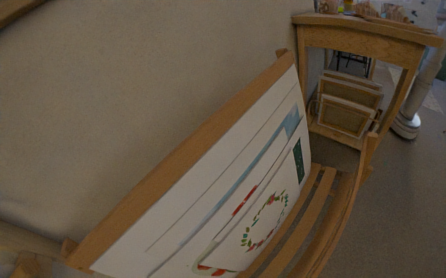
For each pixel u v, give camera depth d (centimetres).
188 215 20.3
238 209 26.9
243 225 28.1
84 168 19.7
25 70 8.1
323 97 77.0
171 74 27.1
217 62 34.1
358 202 60.0
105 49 16.7
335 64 174.9
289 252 34.9
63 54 12.0
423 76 37.1
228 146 23.1
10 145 8.2
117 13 15.2
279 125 31.7
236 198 25.8
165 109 29.0
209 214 22.9
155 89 25.9
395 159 61.4
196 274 23.2
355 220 54.0
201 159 20.4
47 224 13.6
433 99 62.4
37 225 11.8
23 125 9.7
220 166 22.8
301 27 55.1
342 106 71.8
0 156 6.8
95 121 19.6
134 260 15.2
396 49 26.8
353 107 64.6
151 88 25.2
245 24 35.5
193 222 21.1
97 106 19.1
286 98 32.2
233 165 24.4
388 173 59.3
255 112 25.9
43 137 12.9
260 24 39.8
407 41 21.0
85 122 18.3
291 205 45.3
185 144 19.1
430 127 52.6
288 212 45.1
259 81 26.3
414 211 33.5
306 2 61.4
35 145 11.8
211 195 22.5
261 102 26.6
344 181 42.5
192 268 22.1
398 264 22.9
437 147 40.9
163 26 21.8
